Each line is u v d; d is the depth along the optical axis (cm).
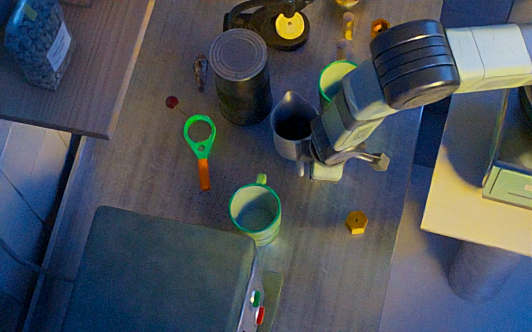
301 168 184.6
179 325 149.3
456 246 271.6
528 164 164.2
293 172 192.7
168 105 196.9
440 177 189.5
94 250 153.9
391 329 264.6
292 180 192.2
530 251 183.7
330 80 193.0
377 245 187.0
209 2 206.4
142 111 198.6
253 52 179.8
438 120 286.1
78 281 152.5
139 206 191.8
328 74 190.4
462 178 189.3
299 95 186.7
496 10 230.3
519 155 164.8
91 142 193.7
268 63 201.0
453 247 271.6
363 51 201.0
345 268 185.8
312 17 204.1
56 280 187.4
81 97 142.5
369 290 184.1
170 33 204.3
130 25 146.2
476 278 245.0
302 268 186.1
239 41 180.7
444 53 131.1
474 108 194.1
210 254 152.9
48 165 183.4
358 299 183.6
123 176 194.0
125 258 153.3
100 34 145.9
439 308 266.0
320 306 183.5
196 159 194.5
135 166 194.6
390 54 131.1
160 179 193.5
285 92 198.6
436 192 188.6
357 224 186.1
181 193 192.3
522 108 167.7
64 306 185.6
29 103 142.6
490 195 178.8
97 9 147.4
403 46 130.2
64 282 187.2
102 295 151.4
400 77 130.4
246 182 192.5
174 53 202.7
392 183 191.1
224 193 191.9
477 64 134.9
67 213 187.7
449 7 234.1
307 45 202.0
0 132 157.9
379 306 183.0
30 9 130.7
